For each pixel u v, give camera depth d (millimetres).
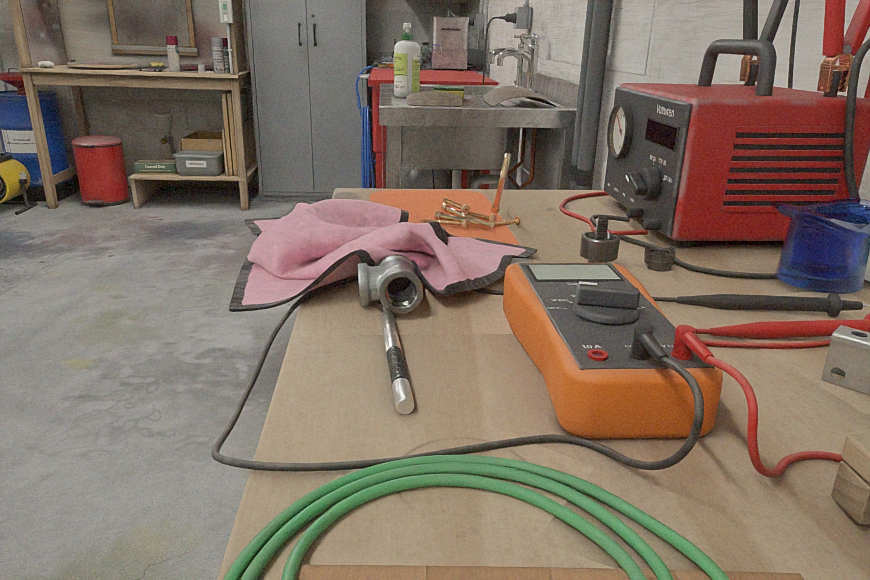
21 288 2938
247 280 515
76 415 2001
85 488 1690
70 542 1516
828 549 263
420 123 1787
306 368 389
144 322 2633
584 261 587
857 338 375
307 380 376
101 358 2342
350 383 374
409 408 343
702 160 594
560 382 330
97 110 4651
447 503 281
